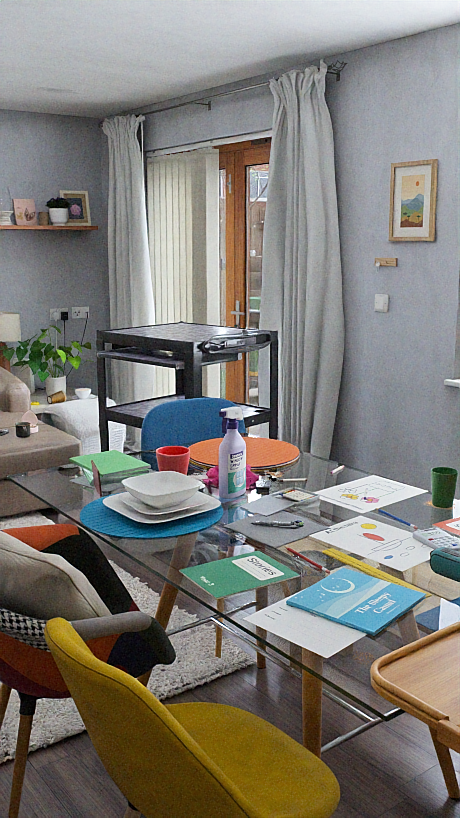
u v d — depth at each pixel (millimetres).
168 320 5471
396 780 2153
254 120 4424
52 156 5682
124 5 3042
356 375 4021
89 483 2368
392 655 1328
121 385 5799
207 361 3436
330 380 4050
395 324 3768
